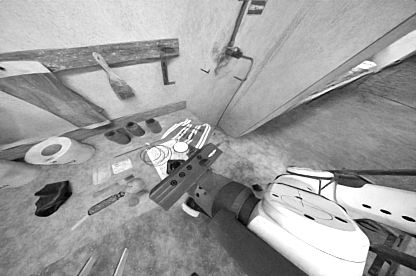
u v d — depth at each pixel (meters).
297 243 0.077
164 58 0.406
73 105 0.394
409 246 0.373
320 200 0.111
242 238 0.086
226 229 0.096
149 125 0.539
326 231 0.070
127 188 0.408
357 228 0.075
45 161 0.401
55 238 0.367
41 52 0.279
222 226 0.099
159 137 0.627
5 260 0.335
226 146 0.610
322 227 0.072
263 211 0.106
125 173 0.508
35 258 0.338
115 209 0.420
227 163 0.546
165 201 0.098
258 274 0.069
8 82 0.273
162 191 0.101
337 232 0.069
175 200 0.101
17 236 0.369
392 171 0.623
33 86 0.302
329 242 0.068
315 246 0.071
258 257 0.074
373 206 0.162
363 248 0.064
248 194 0.134
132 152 0.578
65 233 0.375
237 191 0.135
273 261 0.071
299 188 0.132
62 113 0.402
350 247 0.065
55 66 0.313
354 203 0.178
